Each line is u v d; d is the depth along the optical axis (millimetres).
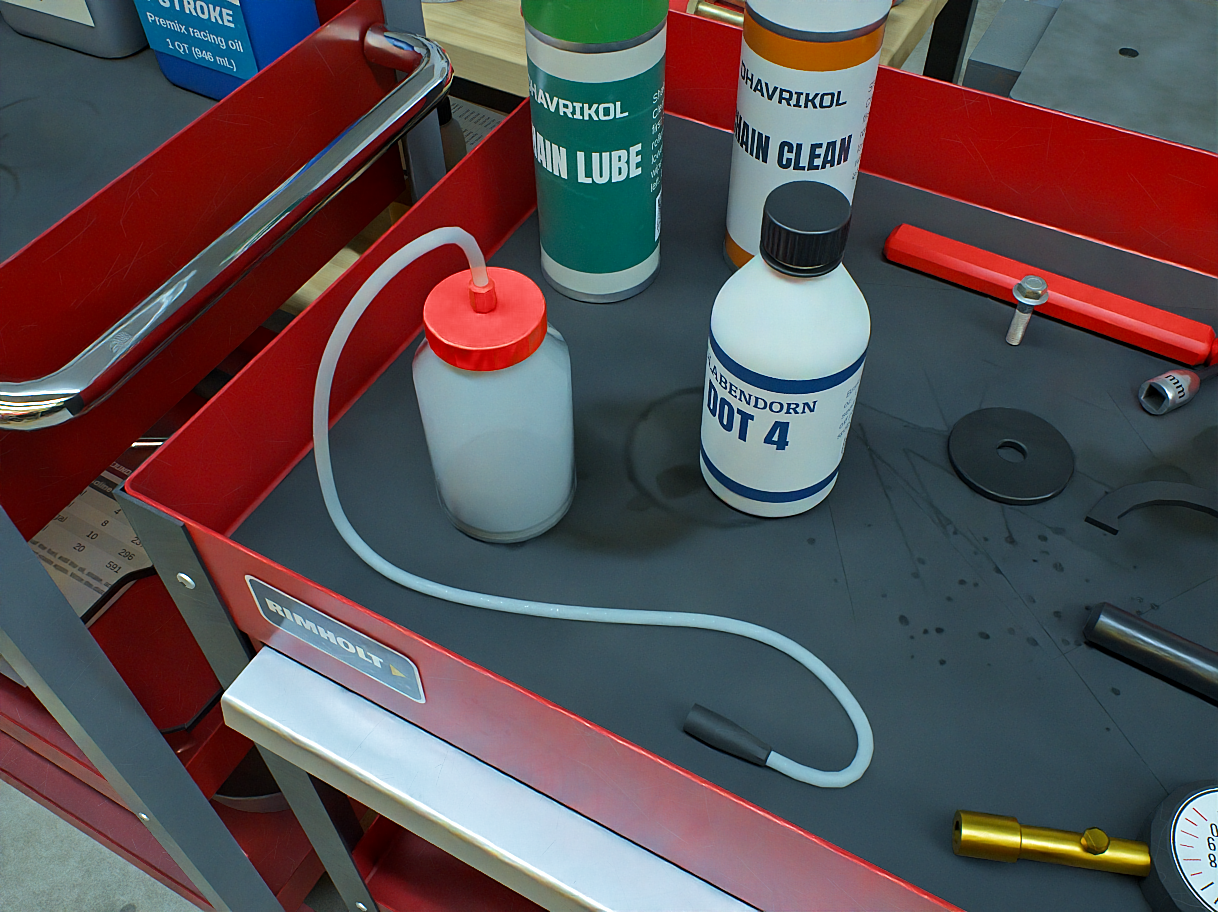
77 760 826
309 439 543
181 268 551
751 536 502
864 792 426
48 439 636
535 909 802
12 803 1298
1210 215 591
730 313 442
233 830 1128
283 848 1116
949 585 485
